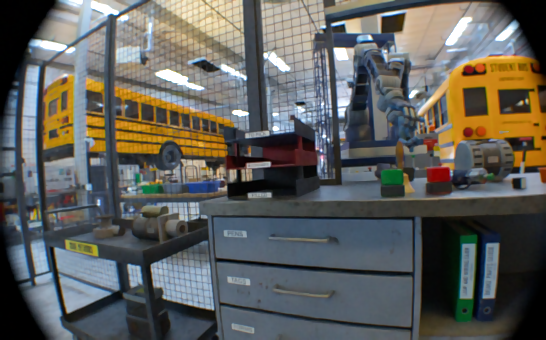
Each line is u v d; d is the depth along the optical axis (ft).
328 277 2.405
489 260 2.205
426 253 3.571
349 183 4.201
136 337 4.028
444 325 2.309
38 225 13.550
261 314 2.700
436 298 2.848
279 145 3.778
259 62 4.429
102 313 4.770
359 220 2.276
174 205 28.817
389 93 2.637
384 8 3.620
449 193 2.122
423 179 4.018
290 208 2.360
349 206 2.162
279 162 3.829
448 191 2.157
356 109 4.324
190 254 10.527
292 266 3.771
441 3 3.334
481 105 25.334
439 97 17.689
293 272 2.535
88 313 4.706
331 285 2.397
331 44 3.955
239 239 2.748
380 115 9.821
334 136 4.016
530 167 13.134
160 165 32.388
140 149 28.201
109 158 5.997
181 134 34.789
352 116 4.383
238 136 3.155
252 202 2.505
